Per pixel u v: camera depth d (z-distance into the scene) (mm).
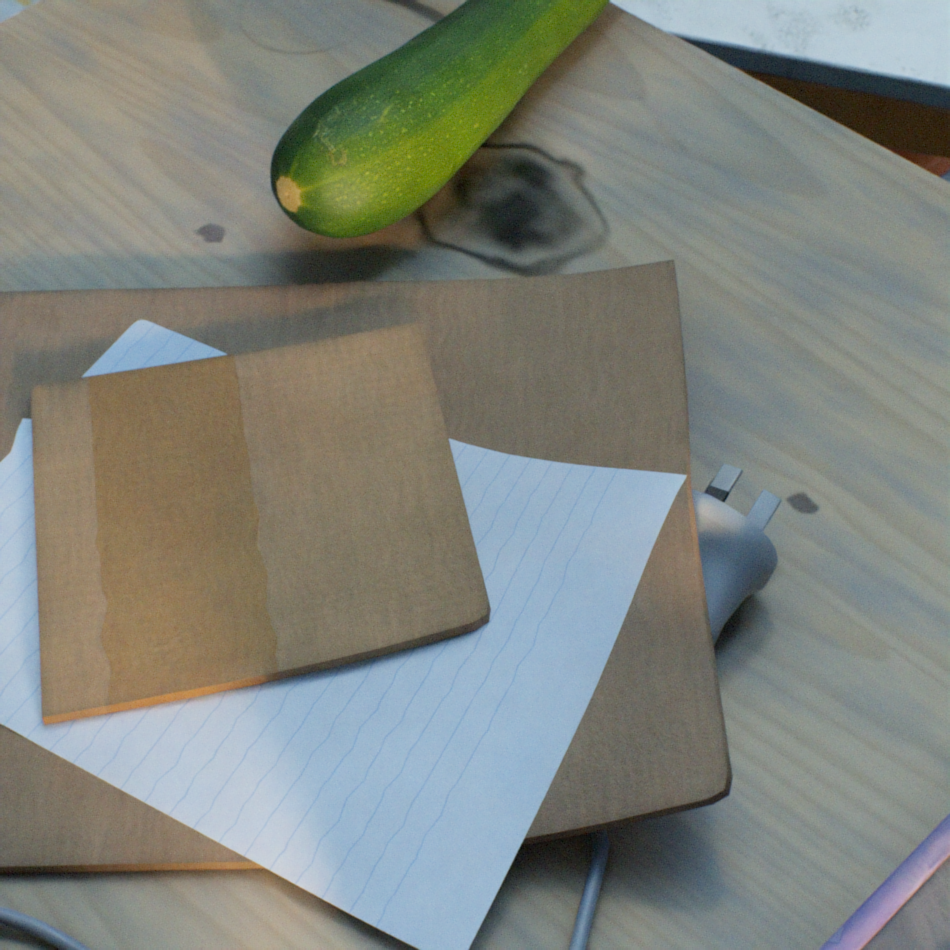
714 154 627
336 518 510
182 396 547
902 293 578
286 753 465
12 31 688
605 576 471
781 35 978
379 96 569
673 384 522
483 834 441
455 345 561
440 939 429
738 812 456
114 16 692
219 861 446
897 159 622
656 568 464
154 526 512
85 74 668
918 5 993
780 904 439
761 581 481
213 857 447
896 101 967
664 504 474
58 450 533
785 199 610
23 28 689
